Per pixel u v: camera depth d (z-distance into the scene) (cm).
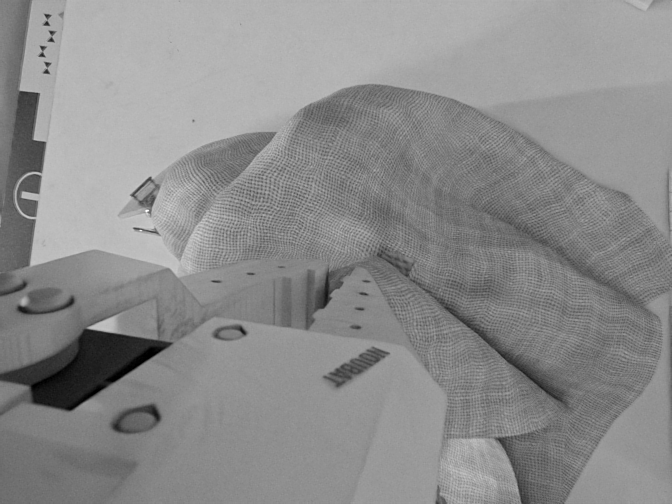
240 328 7.4
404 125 17.1
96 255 8.9
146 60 23.8
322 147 15.6
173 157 23.4
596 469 19.0
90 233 24.5
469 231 17.6
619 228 18.5
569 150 19.3
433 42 20.6
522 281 16.7
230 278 11.4
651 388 18.6
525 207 19.2
